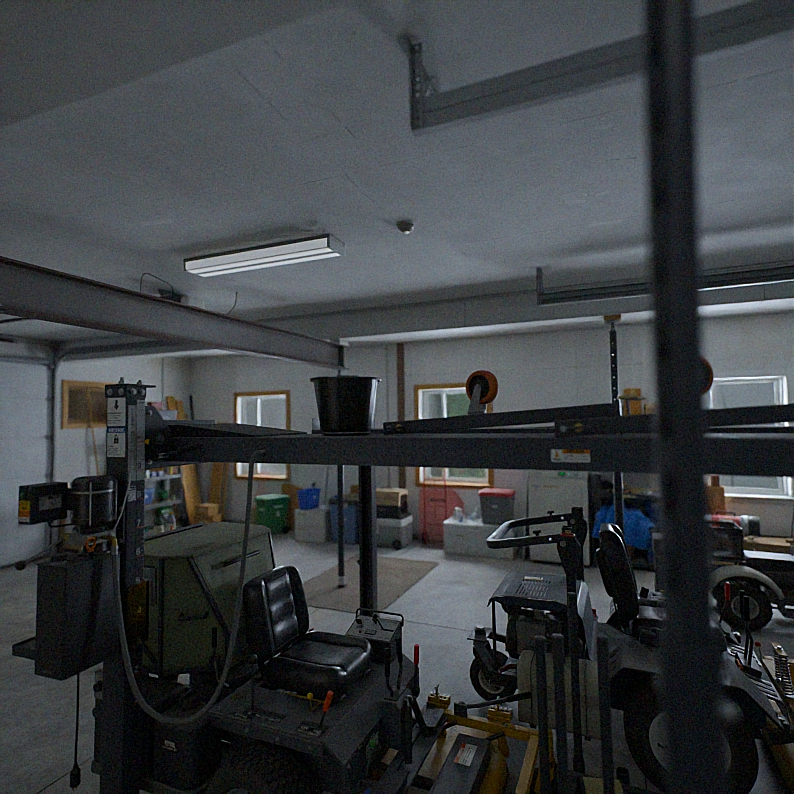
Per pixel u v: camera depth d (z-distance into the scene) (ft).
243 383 30.576
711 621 2.185
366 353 27.387
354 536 24.957
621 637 10.536
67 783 8.935
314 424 12.999
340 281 14.628
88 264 12.832
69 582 6.459
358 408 7.593
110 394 7.494
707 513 2.208
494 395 7.210
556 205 9.625
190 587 8.412
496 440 6.146
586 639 9.651
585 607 10.366
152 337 11.504
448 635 14.483
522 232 10.986
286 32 5.279
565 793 6.080
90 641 6.693
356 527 25.064
